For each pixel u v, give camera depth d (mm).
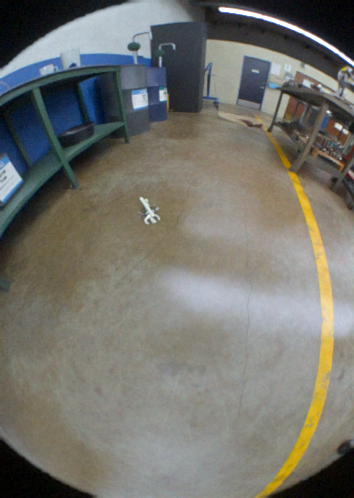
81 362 433
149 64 1425
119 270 634
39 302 534
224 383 419
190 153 1183
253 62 2234
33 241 710
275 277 624
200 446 281
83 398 357
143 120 1386
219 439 295
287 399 354
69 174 835
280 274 631
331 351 426
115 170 1047
